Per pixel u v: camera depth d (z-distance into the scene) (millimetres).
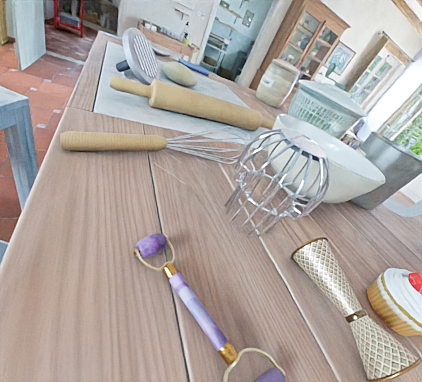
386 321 221
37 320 119
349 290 189
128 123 332
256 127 538
